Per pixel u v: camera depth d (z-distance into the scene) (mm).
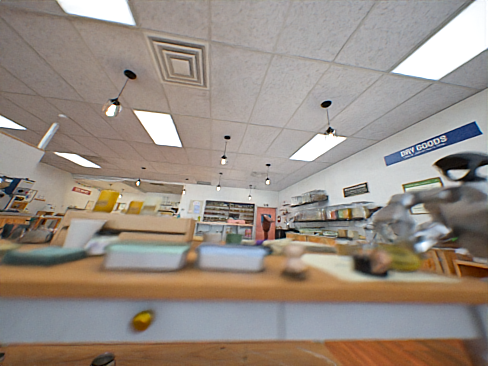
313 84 1996
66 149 4424
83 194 7601
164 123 2959
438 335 362
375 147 3183
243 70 1872
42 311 291
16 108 2812
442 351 1103
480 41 1454
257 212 7380
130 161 5036
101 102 2539
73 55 1823
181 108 2561
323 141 3224
